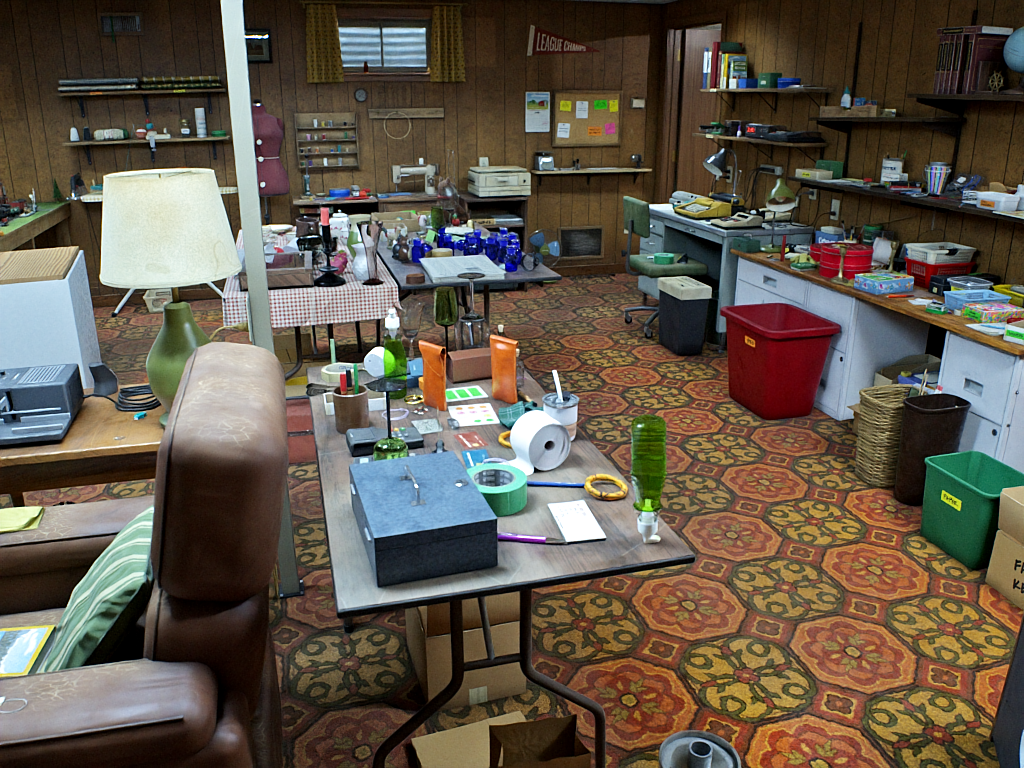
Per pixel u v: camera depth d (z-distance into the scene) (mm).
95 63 5571
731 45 5374
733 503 3116
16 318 3374
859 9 4301
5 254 3866
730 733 1979
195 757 1221
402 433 1824
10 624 1636
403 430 1840
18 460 1806
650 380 4463
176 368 1880
